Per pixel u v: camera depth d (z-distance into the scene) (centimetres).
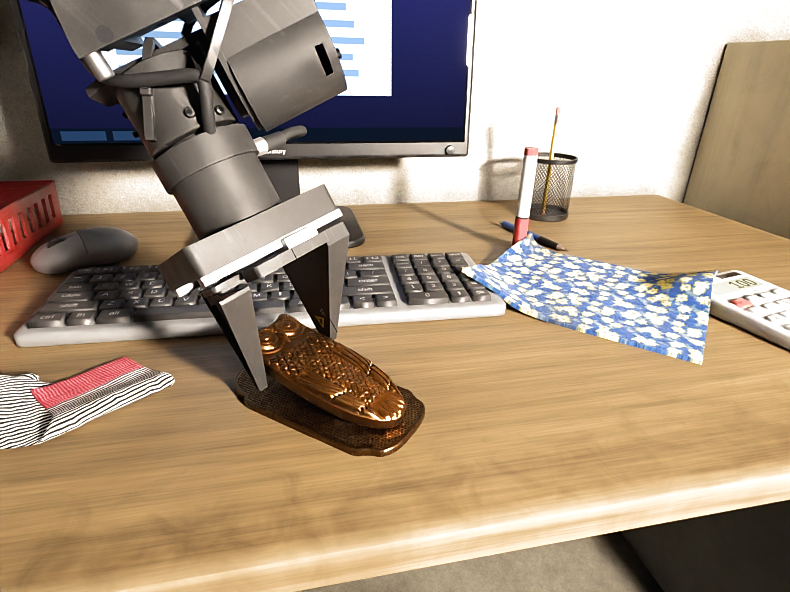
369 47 61.6
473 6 62.5
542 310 48.6
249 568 23.7
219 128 27.4
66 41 54.9
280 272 51.3
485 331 45.3
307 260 33.5
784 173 79.5
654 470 29.8
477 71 81.5
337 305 35.3
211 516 26.2
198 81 25.4
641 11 82.9
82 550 24.2
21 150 72.7
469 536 26.0
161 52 26.8
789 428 33.6
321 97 29.4
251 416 33.7
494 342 43.5
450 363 40.3
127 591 22.6
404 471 29.4
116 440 31.3
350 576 25.3
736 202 88.5
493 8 77.9
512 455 30.8
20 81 69.1
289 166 73.1
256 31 26.1
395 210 83.3
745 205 86.8
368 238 69.4
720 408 35.5
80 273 49.7
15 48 67.4
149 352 40.9
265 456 30.3
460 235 71.4
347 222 72.2
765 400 36.5
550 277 56.4
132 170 77.0
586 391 37.1
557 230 74.6
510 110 85.4
